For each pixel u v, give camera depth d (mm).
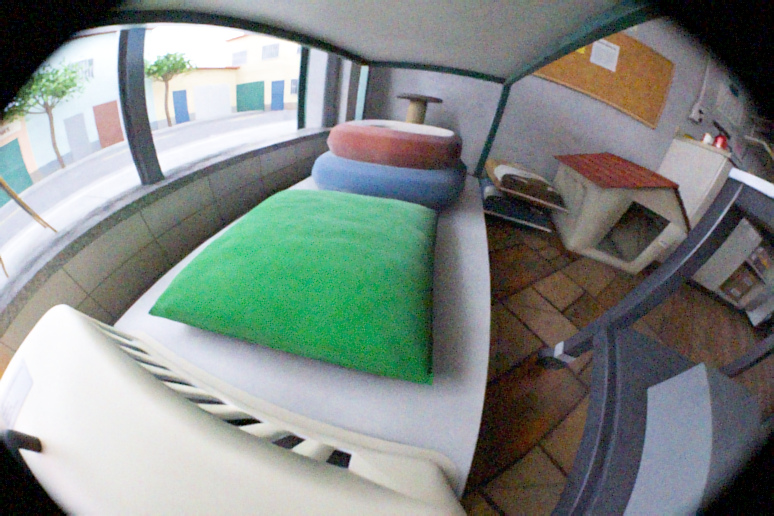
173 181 364
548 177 1136
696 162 467
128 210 289
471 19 166
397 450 196
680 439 85
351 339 231
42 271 143
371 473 114
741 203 69
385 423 223
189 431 83
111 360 100
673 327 572
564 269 749
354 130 460
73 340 93
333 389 248
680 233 546
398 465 148
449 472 176
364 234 326
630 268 789
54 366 69
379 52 468
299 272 260
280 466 85
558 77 646
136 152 277
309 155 847
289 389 240
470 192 761
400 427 220
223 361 250
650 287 222
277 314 236
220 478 66
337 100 850
